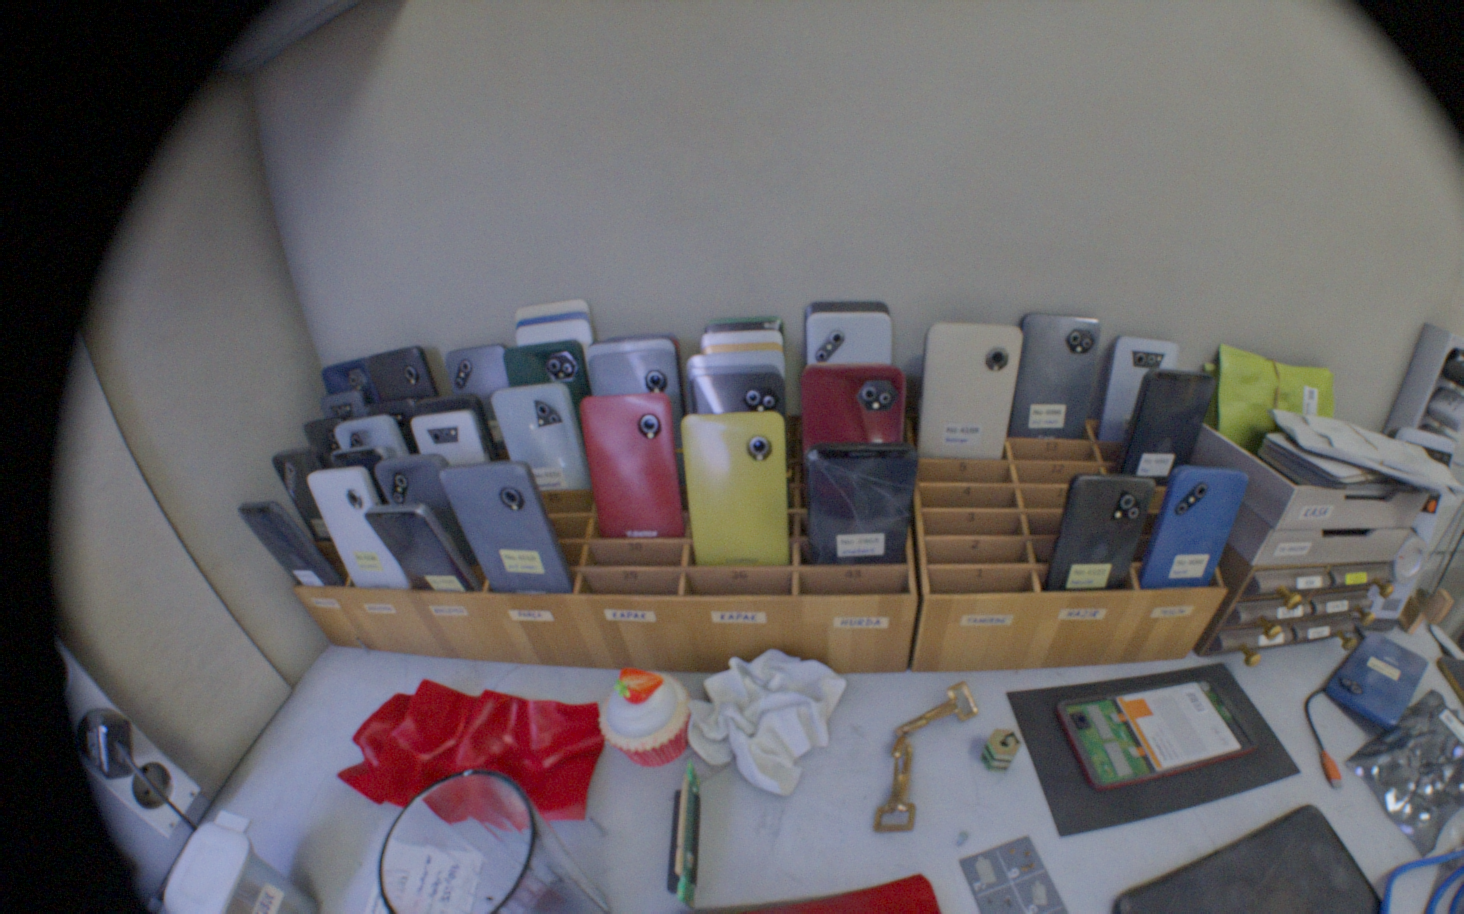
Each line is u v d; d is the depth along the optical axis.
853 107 0.293
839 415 0.352
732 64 0.275
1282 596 0.315
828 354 0.392
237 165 0.238
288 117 0.246
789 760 0.325
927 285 0.370
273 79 0.219
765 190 0.330
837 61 0.274
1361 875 0.192
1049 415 0.408
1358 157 0.249
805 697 0.350
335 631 0.398
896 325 0.390
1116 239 0.335
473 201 0.323
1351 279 0.317
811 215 0.341
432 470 0.319
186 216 0.204
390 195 0.310
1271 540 0.308
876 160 0.315
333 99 0.248
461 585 0.355
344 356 0.394
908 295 0.375
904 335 0.395
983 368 0.361
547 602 0.357
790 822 0.294
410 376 0.383
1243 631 0.368
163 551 0.228
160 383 0.219
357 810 0.272
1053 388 0.396
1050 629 0.362
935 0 0.243
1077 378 0.390
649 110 0.293
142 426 0.207
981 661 0.386
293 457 0.332
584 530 0.396
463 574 0.346
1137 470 0.382
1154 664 0.385
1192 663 0.381
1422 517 0.330
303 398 0.379
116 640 0.179
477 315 0.381
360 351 0.393
